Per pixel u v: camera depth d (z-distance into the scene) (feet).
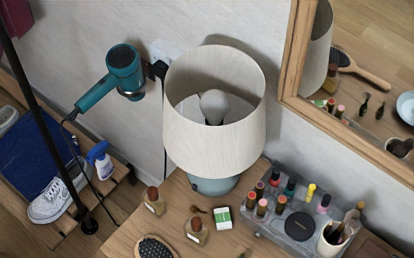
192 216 4.494
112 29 5.105
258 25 3.664
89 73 6.246
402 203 3.964
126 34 4.992
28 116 7.388
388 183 3.914
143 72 5.122
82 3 5.137
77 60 6.216
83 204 6.846
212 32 4.077
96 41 5.522
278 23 3.514
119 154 7.436
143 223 4.464
